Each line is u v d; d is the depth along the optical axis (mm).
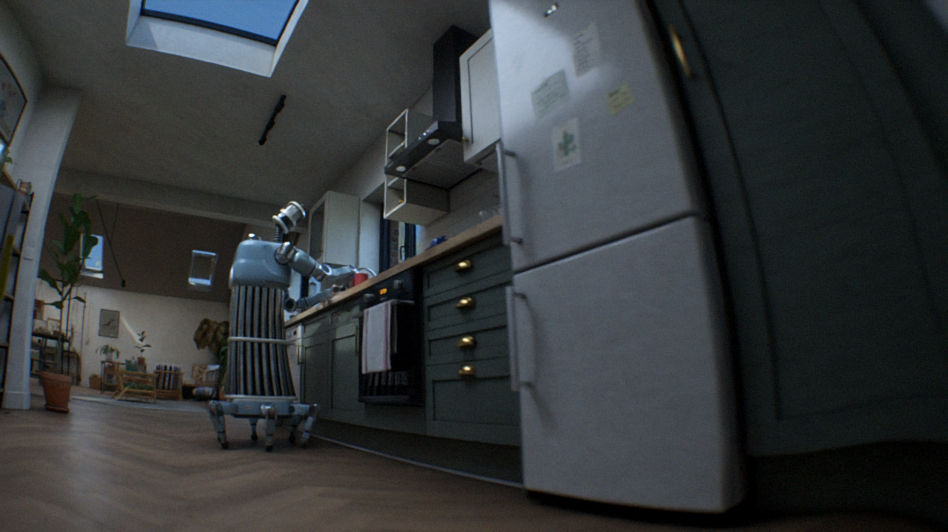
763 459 794
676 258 937
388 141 3127
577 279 1164
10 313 2118
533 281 1298
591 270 1130
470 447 1638
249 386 2371
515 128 1456
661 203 985
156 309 10356
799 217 767
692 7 1002
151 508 895
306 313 3184
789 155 791
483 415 1517
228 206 5128
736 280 864
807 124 756
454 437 1621
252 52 3114
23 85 2160
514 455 1445
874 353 595
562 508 1105
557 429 1143
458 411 1636
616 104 1121
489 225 1557
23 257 2292
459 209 2837
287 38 2835
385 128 3985
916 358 519
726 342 876
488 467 1539
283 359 2544
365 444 2369
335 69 3157
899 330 556
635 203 1044
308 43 2860
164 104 3277
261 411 2282
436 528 987
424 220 3043
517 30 1515
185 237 10116
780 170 808
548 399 1185
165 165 4270
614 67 1138
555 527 947
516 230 1388
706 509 774
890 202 593
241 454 2034
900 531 481
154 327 10220
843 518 563
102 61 2557
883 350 579
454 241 1722
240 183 4849
